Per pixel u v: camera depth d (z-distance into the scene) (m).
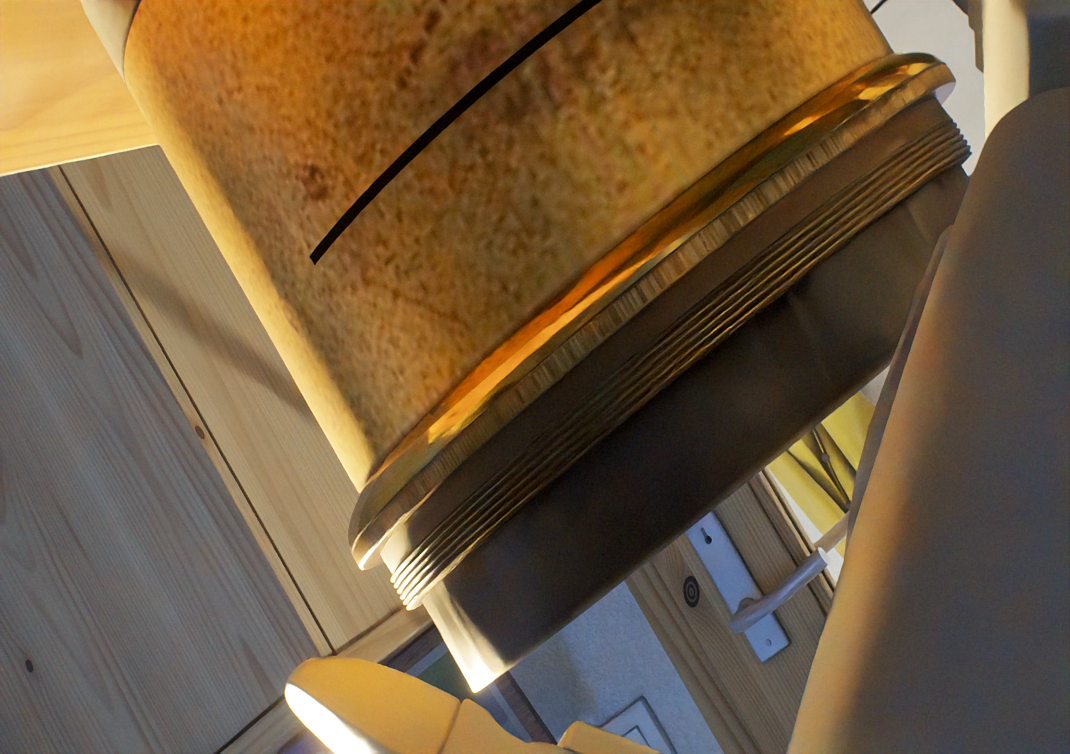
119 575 1.791
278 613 1.715
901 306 0.233
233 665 1.749
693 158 0.229
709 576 1.956
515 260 0.231
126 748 1.828
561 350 0.225
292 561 1.734
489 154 0.231
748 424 0.226
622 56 0.230
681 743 2.041
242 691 1.750
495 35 0.230
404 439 0.244
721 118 0.231
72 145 0.321
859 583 0.084
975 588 0.079
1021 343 0.088
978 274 0.093
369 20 0.234
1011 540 0.080
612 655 2.059
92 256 1.734
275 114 0.242
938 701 0.077
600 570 0.233
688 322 0.225
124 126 0.331
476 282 0.233
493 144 0.230
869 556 0.085
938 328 0.092
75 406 1.777
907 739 0.077
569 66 0.230
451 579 0.251
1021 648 0.076
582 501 0.232
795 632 1.924
